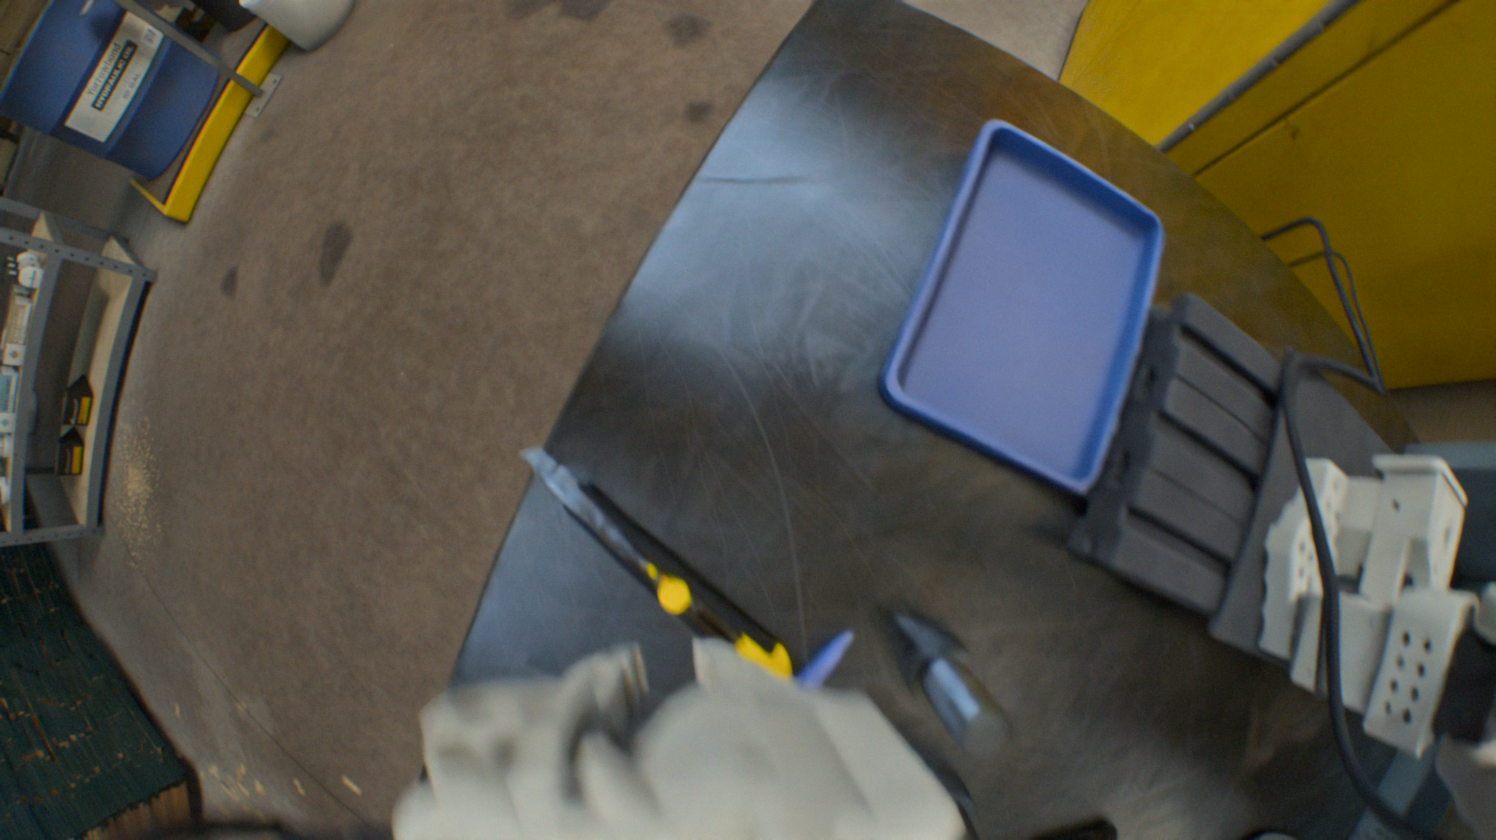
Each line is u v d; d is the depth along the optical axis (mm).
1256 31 236
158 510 1146
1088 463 199
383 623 1105
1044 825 212
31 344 633
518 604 221
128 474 1158
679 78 1090
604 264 1091
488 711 64
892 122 217
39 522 1218
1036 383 210
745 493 218
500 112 1104
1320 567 123
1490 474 119
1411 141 149
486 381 1098
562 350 1093
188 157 1020
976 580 215
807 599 217
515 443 1095
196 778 1145
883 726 70
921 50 217
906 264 216
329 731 1113
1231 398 171
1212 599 171
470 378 1100
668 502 219
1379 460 127
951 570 215
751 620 218
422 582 1101
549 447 221
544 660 220
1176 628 211
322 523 1113
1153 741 210
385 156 1116
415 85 1116
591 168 1094
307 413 1117
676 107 1089
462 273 1103
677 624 219
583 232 1093
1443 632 65
